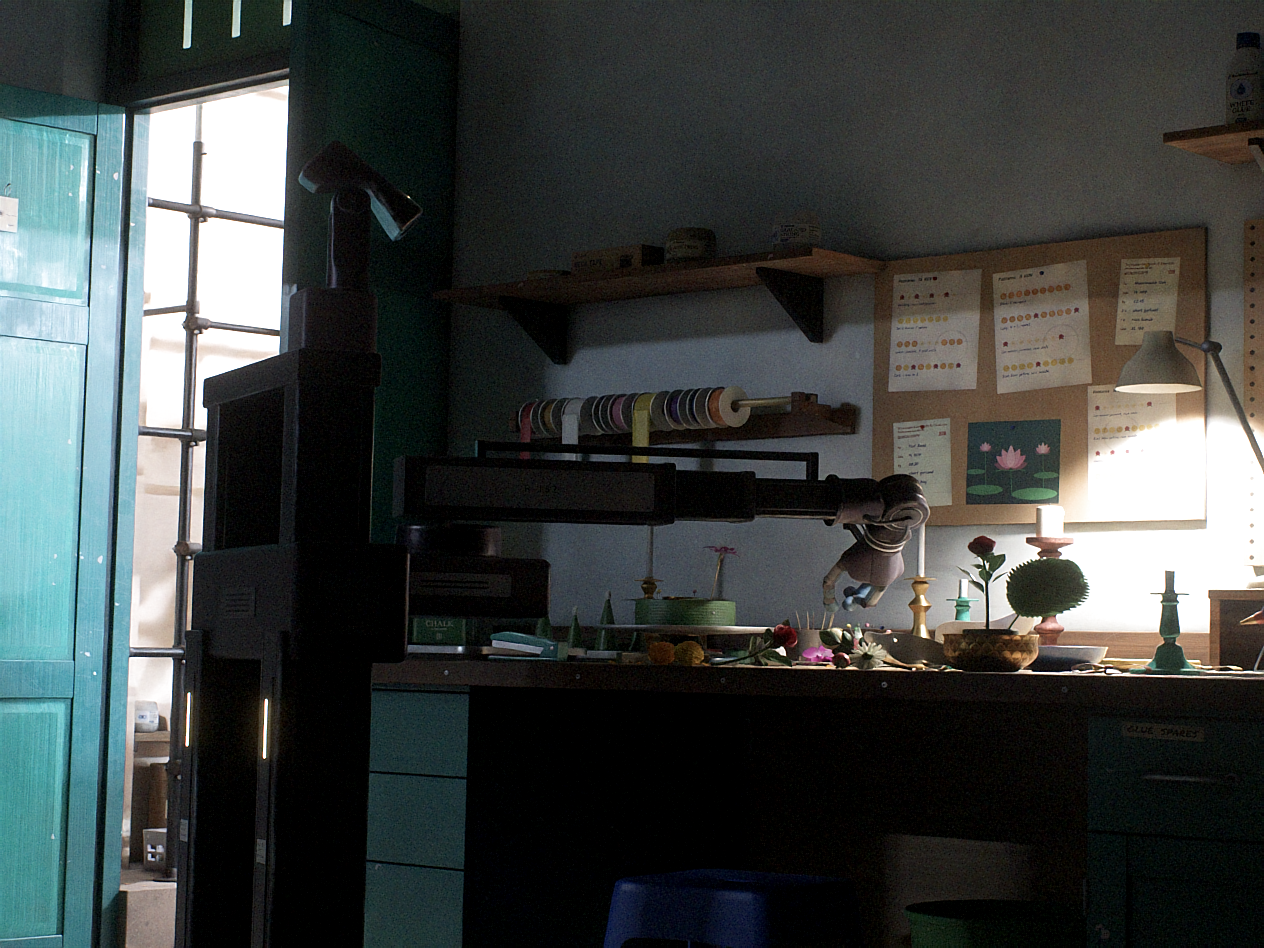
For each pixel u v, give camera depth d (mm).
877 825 4020
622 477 3392
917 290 4066
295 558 3050
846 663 3299
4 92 5505
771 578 4232
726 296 4347
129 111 5783
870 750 4041
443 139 4826
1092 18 3898
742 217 4337
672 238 4260
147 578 6436
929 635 3894
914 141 4106
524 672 3626
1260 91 3562
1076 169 3895
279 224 6162
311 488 3088
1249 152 3618
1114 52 3866
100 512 5631
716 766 4182
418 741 3832
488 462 3353
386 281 4640
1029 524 3901
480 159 4782
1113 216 3845
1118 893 3010
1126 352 3799
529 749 3856
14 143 5518
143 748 6405
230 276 6676
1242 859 2906
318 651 3047
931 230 4069
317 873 3048
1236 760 2921
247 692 3386
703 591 4329
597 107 4588
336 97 4513
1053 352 3884
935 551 4014
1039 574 3276
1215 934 2928
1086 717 3781
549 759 3887
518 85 4729
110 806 5652
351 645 3065
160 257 6507
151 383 6470
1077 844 3774
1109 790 3029
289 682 3049
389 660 3088
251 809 3377
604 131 4572
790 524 4214
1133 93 3838
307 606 3045
